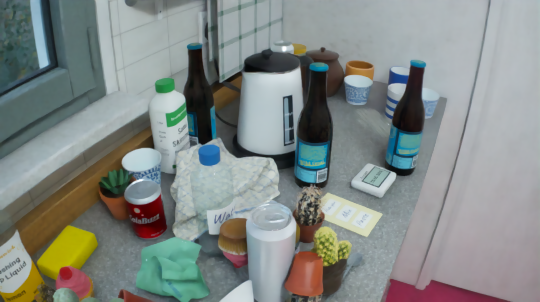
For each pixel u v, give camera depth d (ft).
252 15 3.578
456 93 4.137
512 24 3.642
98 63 2.412
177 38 3.053
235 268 2.150
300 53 4.363
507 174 4.473
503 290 5.278
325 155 2.624
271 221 1.730
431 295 5.555
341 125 3.544
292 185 2.798
